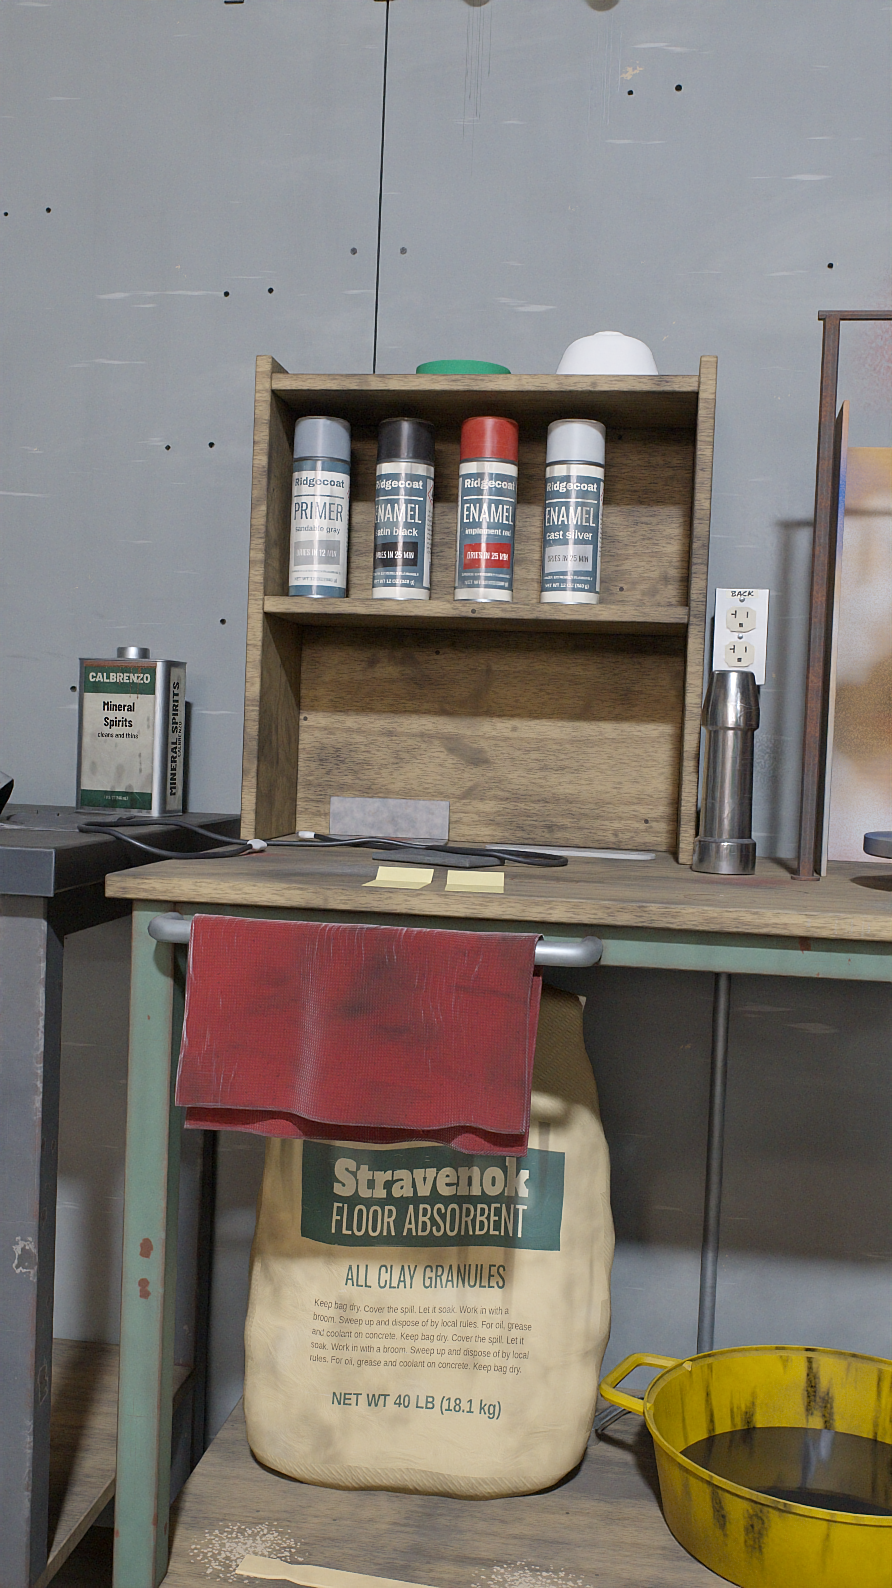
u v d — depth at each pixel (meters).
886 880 1.497
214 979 1.209
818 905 1.232
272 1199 1.486
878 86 1.720
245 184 1.833
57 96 1.864
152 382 1.858
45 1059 1.324
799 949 1.202
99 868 1.377
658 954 1.219
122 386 1.864
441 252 1.800
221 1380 1.888
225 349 1.843
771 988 1.771
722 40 1.743
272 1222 1.484
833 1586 1.297
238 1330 1.883
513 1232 1.451
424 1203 1.449
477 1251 1.454
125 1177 1.290
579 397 1.622
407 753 1.816
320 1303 1.460
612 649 1.776
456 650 1.803
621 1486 1.523
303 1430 1.471
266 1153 1.515
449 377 1.613
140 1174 1.288
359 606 1.636
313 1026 1.196
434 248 1.801
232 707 1.857
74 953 1.898
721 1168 1.774
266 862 1.432
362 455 1.812
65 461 1.878
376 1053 1.193
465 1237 1.451
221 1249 1.883
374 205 1.810
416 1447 1.469
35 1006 1.315
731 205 1.748
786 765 1.760
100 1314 1.909
